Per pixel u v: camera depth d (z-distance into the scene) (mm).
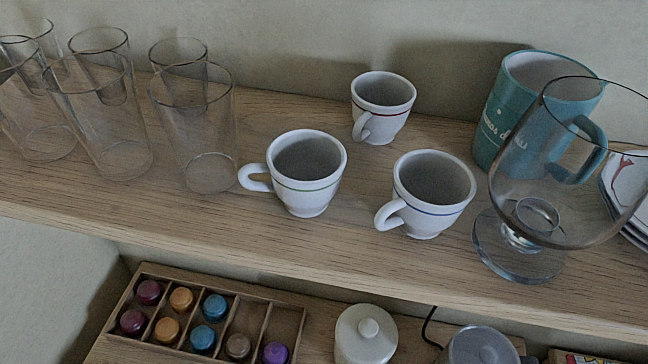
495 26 356
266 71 438
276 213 331
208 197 339
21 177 344
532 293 291
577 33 346
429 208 274
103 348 703
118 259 835
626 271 307
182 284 781
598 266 309
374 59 403
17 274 579
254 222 323
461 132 416
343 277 297
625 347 717
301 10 380
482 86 401
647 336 276
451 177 315
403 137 406
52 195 332
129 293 749
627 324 277
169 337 696
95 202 329
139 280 778
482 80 396
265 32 404
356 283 298
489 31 360
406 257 307
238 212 329
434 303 298
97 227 316
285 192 297
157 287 755
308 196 294
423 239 320
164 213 325
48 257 635
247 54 427
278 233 317
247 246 307
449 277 297
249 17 396
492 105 342
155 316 725
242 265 312
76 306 724
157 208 328
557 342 750
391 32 379
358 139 354
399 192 286
